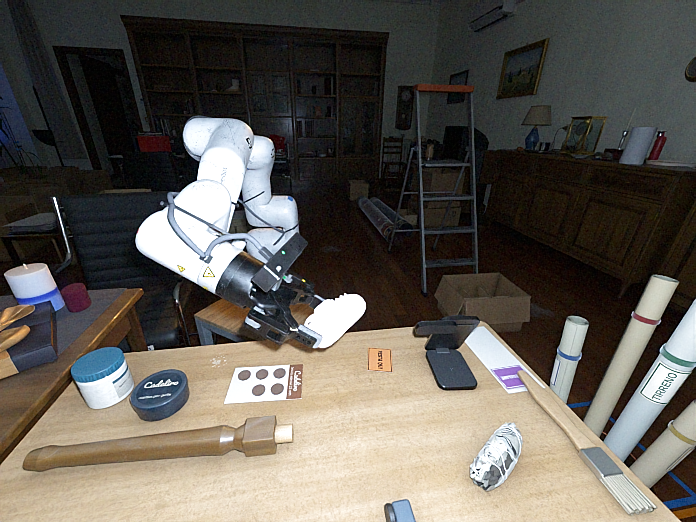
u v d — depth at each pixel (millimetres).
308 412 452
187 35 4672
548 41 3141
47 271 728
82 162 5463
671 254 1868
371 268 2554
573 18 2873
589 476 375
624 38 2449
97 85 6076
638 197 1960
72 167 4944
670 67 2166
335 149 5764
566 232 2496
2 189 3224
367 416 447
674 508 969
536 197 2787
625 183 2028
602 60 2628
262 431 386
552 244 2638
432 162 2167
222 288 410
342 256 2780
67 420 435
